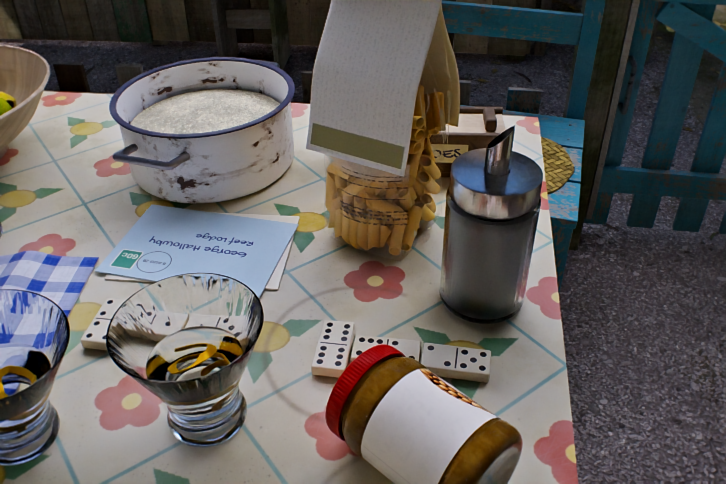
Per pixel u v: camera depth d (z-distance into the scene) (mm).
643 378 1531
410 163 607
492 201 500
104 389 531
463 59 3010
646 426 1424
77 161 816
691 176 1771
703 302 1728
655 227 1991
